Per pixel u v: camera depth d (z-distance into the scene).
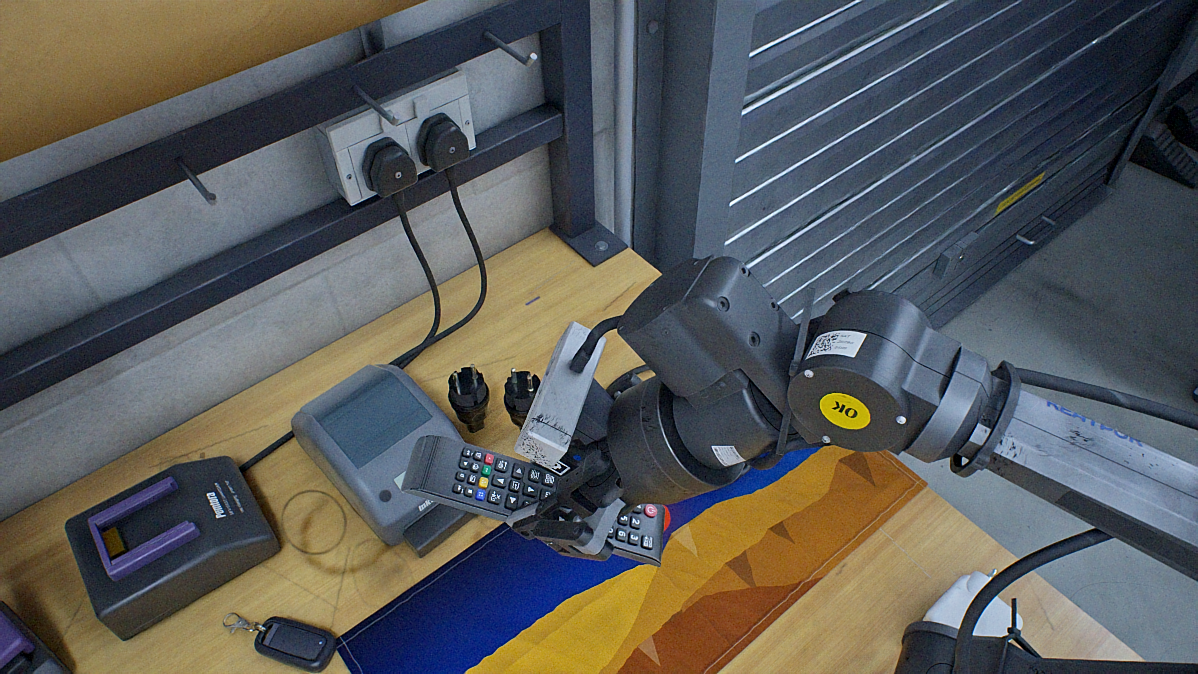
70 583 0.793
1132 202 2.487
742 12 0.972
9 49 0.387
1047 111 1.898
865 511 0.827
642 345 0.435
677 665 0.733
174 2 0.420
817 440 0.433
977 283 2.271
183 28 0.430
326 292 0.936
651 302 0.446
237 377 0.926
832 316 0.407
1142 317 2.192
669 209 1.211
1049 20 1.638
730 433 0.451
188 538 0.752
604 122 1.065
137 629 0.748
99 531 0.752
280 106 0.718
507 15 0.813
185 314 0.786
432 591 0.781
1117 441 0.376
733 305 0.410
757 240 1.396
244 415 0.917
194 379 0.890
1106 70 1.991
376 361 0.964
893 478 0.851
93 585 0.729
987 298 2.245
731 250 1.360
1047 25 1.640
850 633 0.750
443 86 0.815
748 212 1.322
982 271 2.270
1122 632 1.657
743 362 0.420
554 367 0.500
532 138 0.940
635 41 1.015
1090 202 2.478
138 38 0.419
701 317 0.413
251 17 0.449
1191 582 1.721
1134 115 2.357
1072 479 0.366
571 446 0.581
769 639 0.748
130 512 0.773
